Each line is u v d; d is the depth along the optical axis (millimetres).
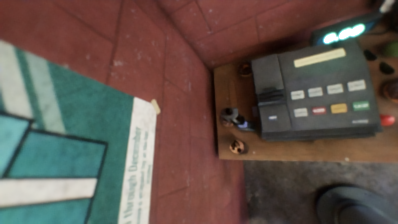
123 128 360
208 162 786
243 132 817
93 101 307
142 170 392
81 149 275
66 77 271
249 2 585
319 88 548
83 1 322
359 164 1161
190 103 705
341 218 1025
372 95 486
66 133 258
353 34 474
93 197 280
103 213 291
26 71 226
